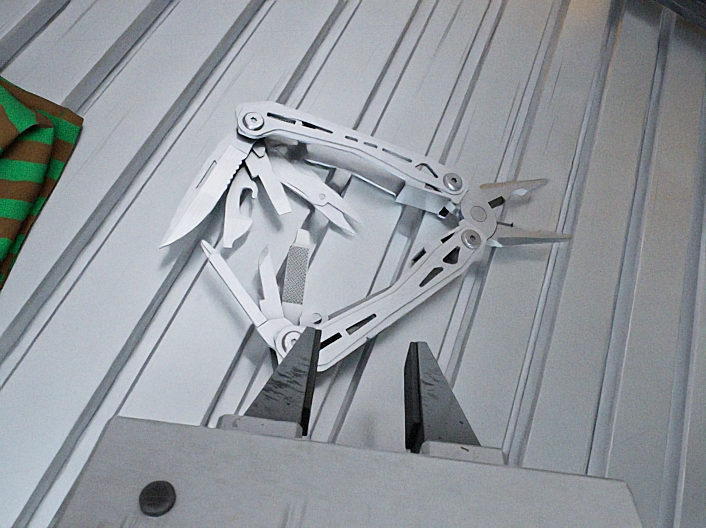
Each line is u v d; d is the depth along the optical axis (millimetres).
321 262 233
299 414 138
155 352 202
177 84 248
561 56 326
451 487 103
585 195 288
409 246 249
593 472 237
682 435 250
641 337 263
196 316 211
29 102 217
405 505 99
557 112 307
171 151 235
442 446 131
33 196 203
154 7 265
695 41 369
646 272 279
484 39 332
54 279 207
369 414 214
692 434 250
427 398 148
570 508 102
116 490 95
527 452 225
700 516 235
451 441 136
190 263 231
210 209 215
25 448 180
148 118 238
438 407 145
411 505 99
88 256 220
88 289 204
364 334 207
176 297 224
